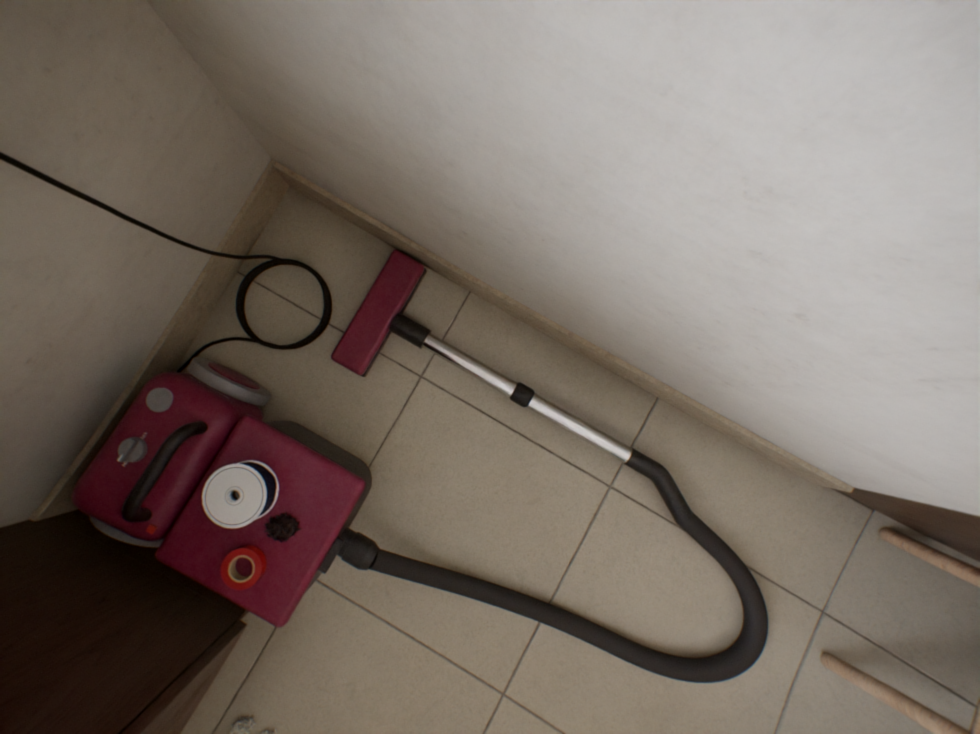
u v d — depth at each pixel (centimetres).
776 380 66.3
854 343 48.4
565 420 100.3
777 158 32.5
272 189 102.9
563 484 104.3
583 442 104.9
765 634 99.1
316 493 84.3
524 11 32.3
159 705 71.8
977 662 103.0
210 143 83.2
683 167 37.5
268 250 107.3
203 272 97.7
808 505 104.5
